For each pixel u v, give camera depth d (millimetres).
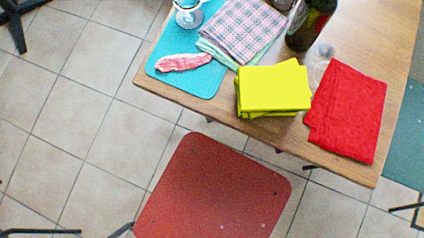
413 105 1080
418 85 1095
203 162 1051
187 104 784
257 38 787
